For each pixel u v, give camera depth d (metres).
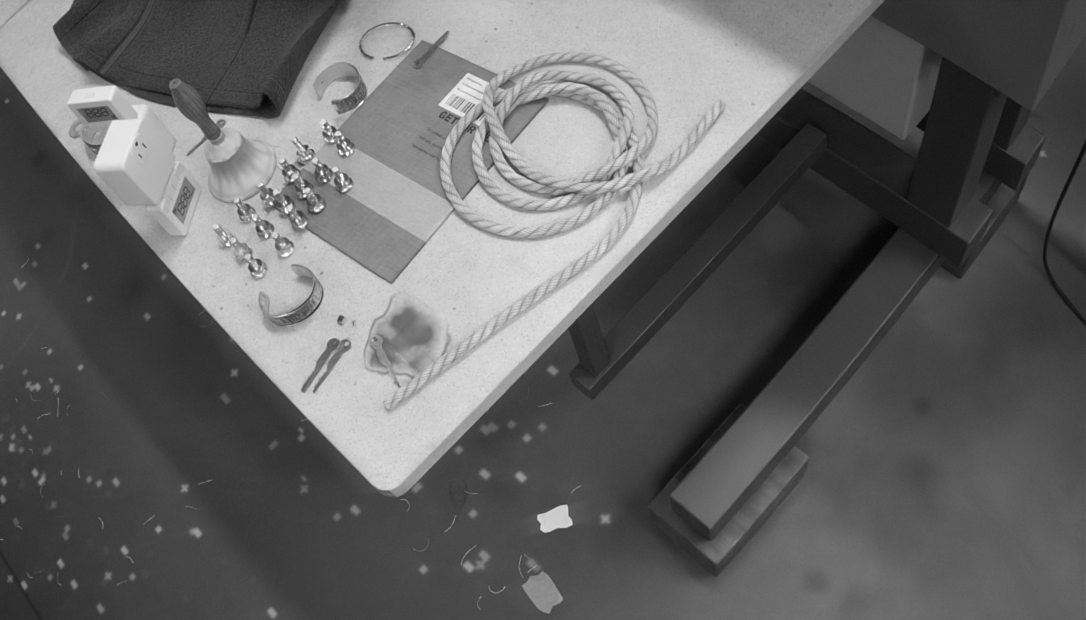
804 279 1.657
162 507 1.684
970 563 1.387
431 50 1.032
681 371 1.624
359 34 1.073
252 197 0.994
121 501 1.704
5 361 1.907
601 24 1.013
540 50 1.011
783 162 1.420
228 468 1.695
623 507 1.538
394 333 0.889
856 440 1.513
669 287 1.362
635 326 1.345
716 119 0.931
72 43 1.164
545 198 0.925
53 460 1.772
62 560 1.671
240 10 1.103
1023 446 1.450
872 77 1.372
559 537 1.535
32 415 1.830
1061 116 1.707
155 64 1.113
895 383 1.542
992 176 1.478
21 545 1.700
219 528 1.646
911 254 1.445
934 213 1.363
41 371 1.875
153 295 1.902
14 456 1.795
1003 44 0.973
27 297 1.973
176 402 1.778
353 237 0.941
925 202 1.361
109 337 1.877
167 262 0.978
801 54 0.949
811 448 1.522
